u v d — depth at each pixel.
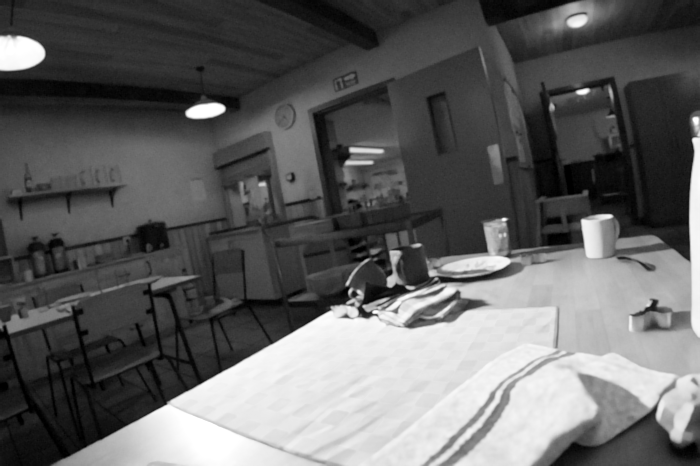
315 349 0.589
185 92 3.716
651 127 3.632
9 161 2.581
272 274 3.935
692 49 3.423
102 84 2.898
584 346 0.398
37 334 2.362
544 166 4.851
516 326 0.512
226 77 3.647
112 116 3.525
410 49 3.128
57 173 2.987
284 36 3.025
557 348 0.415
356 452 0.305
